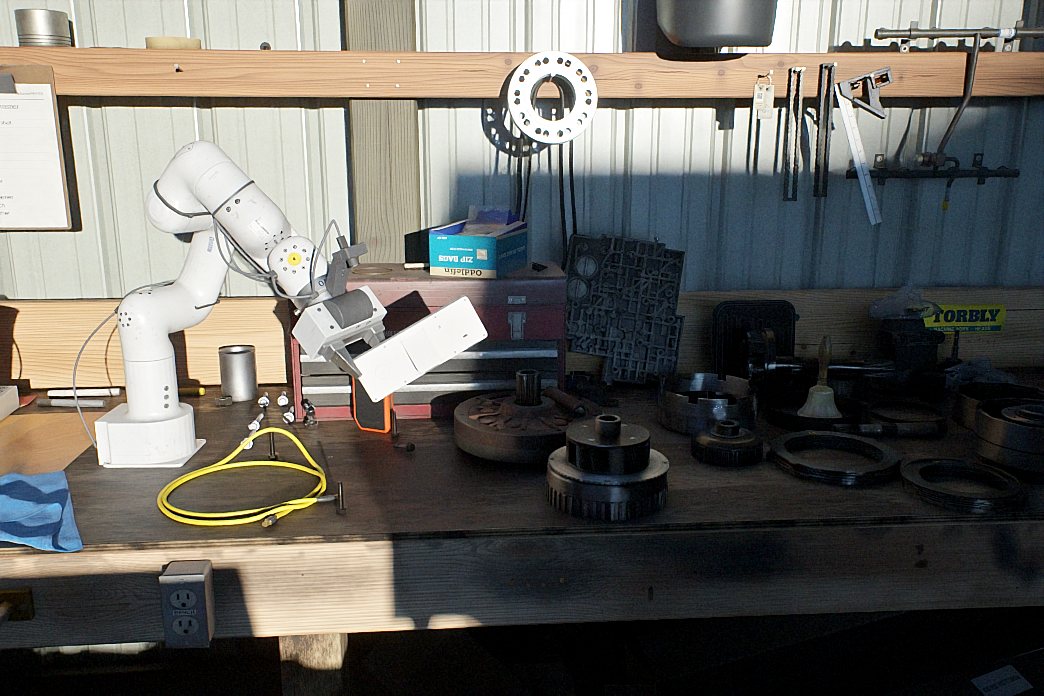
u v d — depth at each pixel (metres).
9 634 1.265
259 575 1.274
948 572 1.358
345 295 1.329
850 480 1.441
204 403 1.877
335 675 1.363
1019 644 1.863
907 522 1.332
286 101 1.997
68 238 2.031
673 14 1.804
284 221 1.394
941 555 1.350
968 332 2.098
